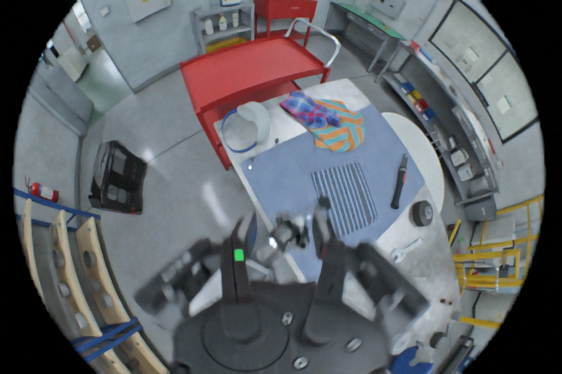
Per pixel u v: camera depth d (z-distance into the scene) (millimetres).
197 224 1183
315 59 788
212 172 1330
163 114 1480
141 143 1347
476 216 1240
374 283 65
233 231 110
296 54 798
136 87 1500
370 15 1657
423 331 325
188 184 1275
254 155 520
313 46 2155
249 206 1273
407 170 567
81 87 1660
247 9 1423
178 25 1164
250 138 538
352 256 82
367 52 2314
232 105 1007
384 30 1365
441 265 440
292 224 126
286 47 819
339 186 499
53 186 579
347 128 585
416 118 1896
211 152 1386
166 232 1125
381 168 552
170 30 1159
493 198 984
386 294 58
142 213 1139
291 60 769
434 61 1229
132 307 806
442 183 1063
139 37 957
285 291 59
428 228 494
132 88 1464
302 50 823
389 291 53
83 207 1004
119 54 932
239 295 51
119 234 1031
